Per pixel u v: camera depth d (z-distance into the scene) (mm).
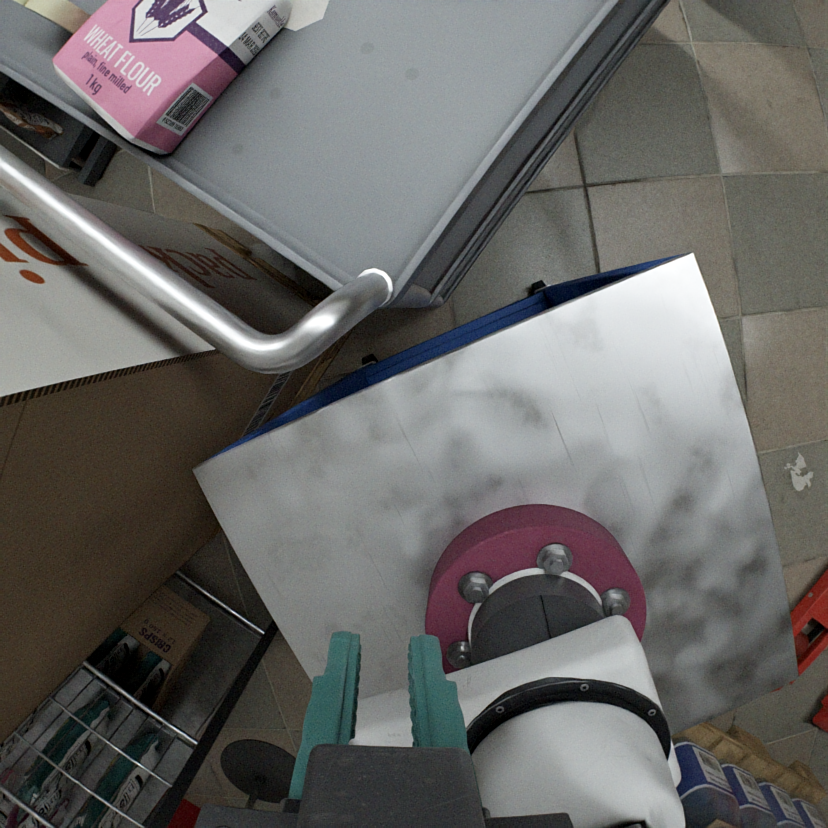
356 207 357
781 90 1032
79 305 406
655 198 1121
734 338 1173
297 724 1485
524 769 220
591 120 1095
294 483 435
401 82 336
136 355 403
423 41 328
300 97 342
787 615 432
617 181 1122
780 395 1191
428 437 419
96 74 290
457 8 321
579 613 334
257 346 292
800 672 1256
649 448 409
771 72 1024
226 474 437
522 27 321
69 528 438
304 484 434
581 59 629
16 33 335
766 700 1375
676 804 196
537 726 234
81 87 292
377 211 356
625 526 423
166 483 651
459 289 1197
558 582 370
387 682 470
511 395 408
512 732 238
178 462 647
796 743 1408
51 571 446
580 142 1108
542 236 1160
